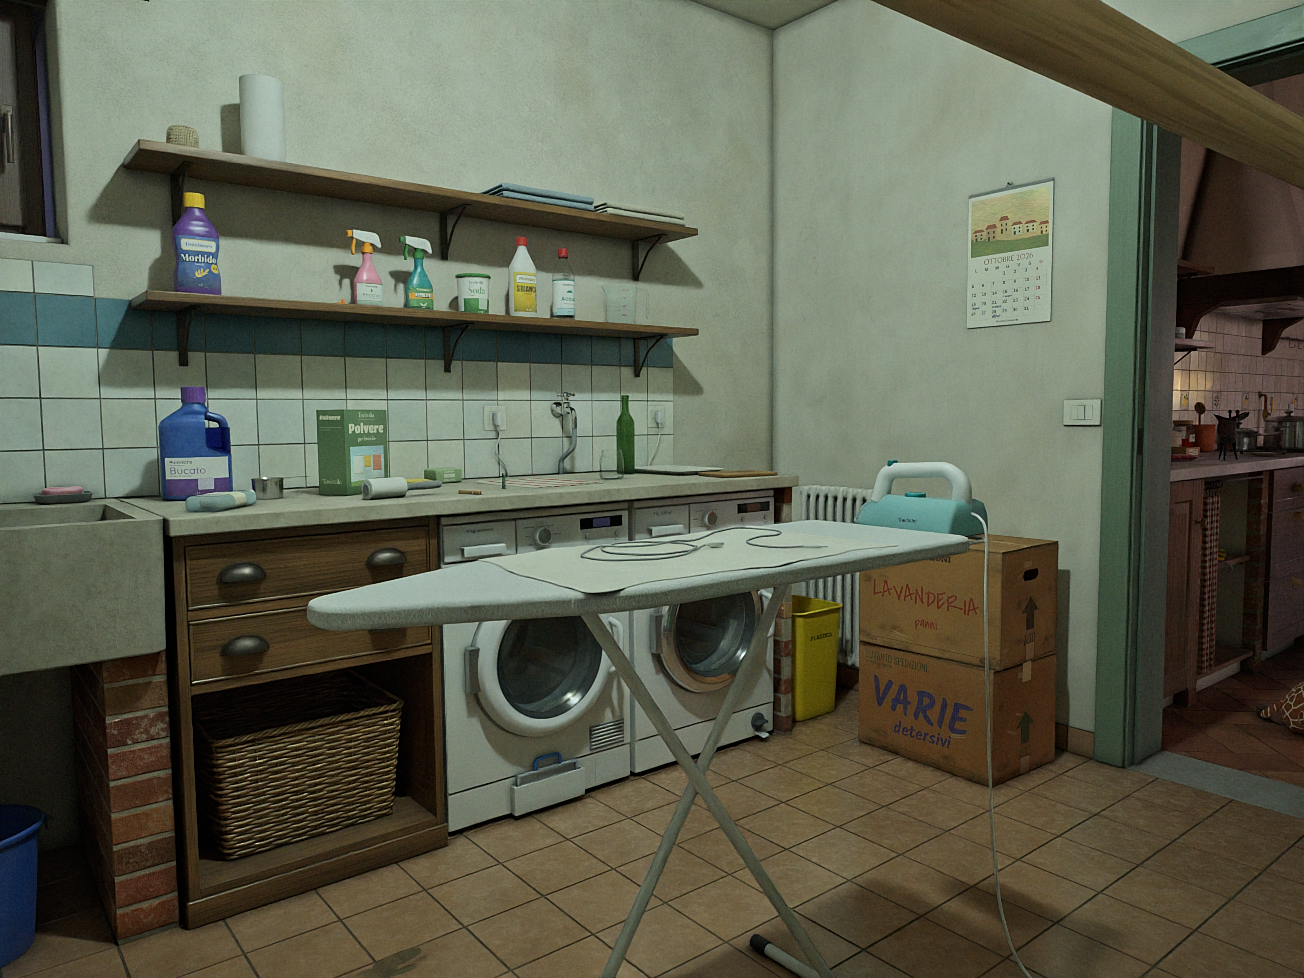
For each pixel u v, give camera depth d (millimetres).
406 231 2844
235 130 2522
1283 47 2391
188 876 1963
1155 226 2712
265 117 2405
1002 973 1786
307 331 2668
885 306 3419
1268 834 2362
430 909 2039
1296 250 4111
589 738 2646
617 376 3376
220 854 2135
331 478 2389
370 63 2746
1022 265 2981
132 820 1915
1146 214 2697
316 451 2702
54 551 1754
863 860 2245
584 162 3242
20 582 1723
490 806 2454
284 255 2621
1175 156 2798
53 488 2224
